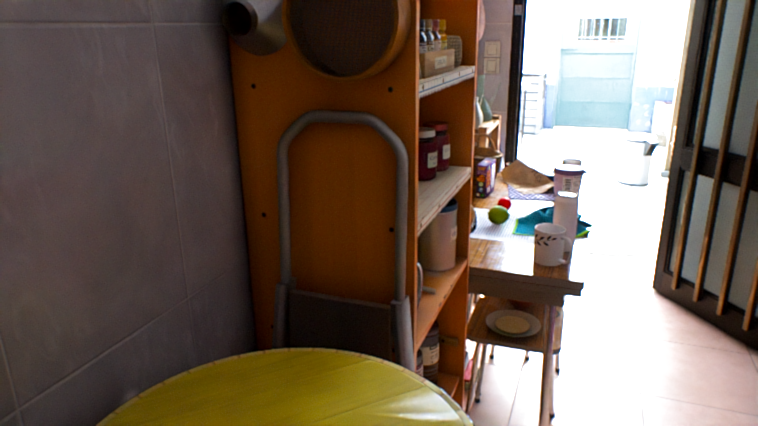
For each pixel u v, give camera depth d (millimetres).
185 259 987
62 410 777
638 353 2479
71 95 741
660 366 2382
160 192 913
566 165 2147
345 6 880
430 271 1433
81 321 792
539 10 7466
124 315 866
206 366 852
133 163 853
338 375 825
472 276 1551
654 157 6088
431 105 1424
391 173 991
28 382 723
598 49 7350
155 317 931
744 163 2438
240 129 1077
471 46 1346
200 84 979
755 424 2031
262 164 1083
